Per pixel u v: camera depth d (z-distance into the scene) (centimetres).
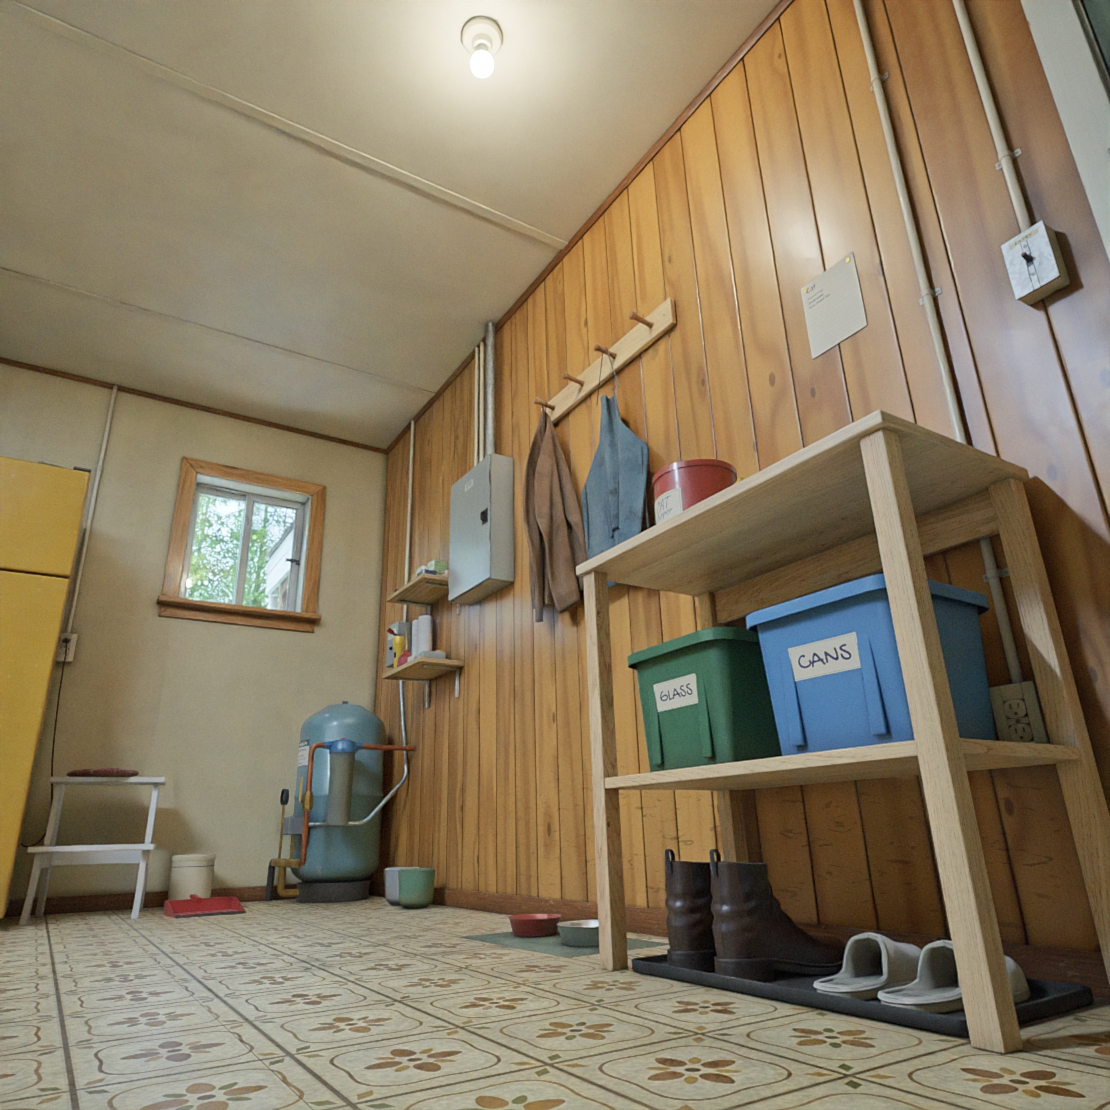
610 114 241.5
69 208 271.7
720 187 222.1
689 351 222.0
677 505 169.7
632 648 222.1
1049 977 118.6
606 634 168.8
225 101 233.3
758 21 214.8
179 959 174.3
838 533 154.6
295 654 384.3
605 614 170.3
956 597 121.6
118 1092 81.4
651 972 138.9
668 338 231.7
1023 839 125.9
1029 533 128.4
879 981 114.6
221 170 257.9
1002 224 146.4
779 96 206.7
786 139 201.6
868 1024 101.2
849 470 127.4
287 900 340.7
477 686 301.7
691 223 231.3
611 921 148.0
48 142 246.1
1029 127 145.0
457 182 265.1
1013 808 128.0
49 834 290.8
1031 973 120.8
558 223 284.0
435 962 160.8
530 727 263.0
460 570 307.5
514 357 322.0
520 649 277.6
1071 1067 81.4
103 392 373.8
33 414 354.4
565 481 260.3
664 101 237.6
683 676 150.2
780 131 204.1
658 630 213.5
